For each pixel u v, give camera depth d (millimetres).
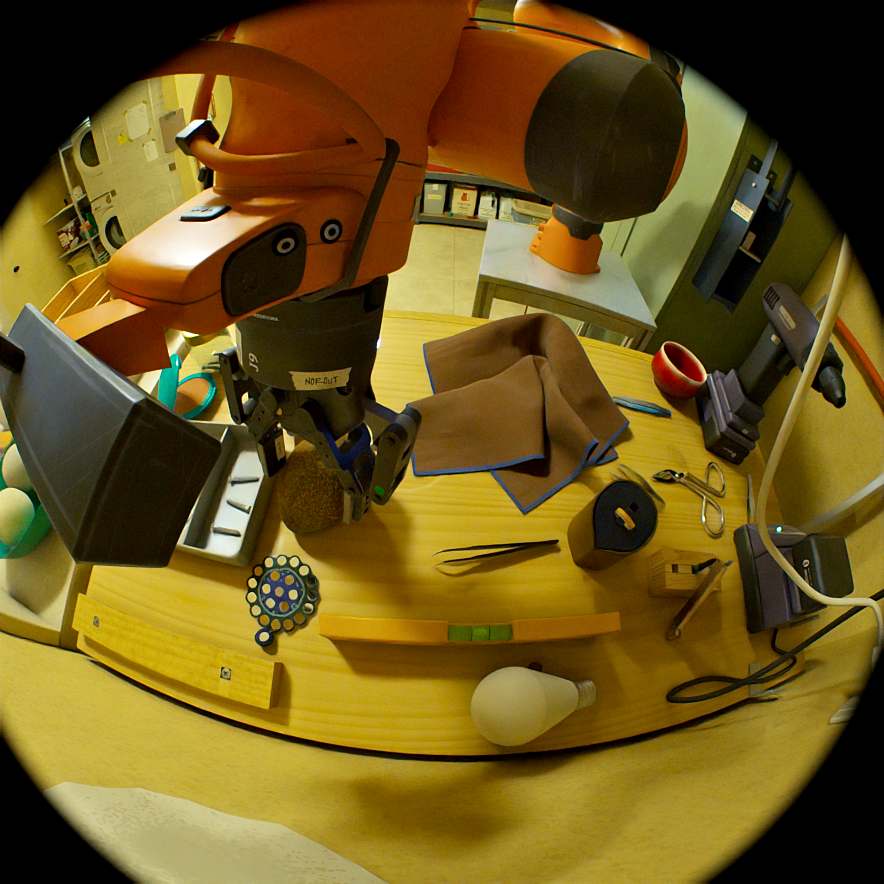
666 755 165
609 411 359
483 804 138
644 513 253
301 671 241
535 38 56
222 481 312
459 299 1967
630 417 386
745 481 355
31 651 140
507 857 80
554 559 297
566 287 629
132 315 65
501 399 350
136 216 1617
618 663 251
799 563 203
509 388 354
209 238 67
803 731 88
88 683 161
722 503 335
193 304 67
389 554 293
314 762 187
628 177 86
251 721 216
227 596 264
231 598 264
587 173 91
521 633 228
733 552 303
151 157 1215
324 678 240
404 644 258
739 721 178
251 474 317
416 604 274
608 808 109
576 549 290
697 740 175
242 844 66
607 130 70
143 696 204
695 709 222
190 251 64
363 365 161
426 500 319
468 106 90
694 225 456
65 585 232
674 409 403
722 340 661
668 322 671
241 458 325
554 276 649
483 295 672
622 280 692
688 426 391
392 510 312
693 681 232
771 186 262
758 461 376
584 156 85
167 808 68
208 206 74
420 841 96
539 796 143
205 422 313
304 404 178
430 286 2025
